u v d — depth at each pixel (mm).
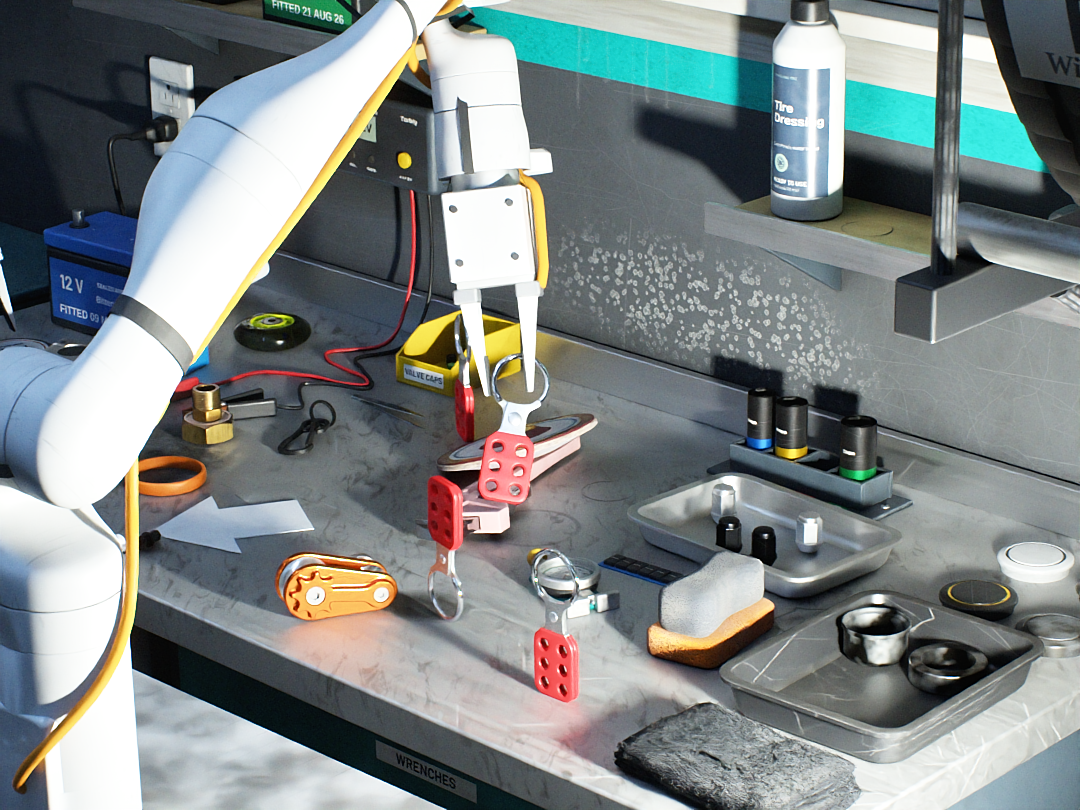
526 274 2258
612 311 2767
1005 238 1785
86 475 1819
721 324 2671
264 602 2326
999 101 2384
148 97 3194
